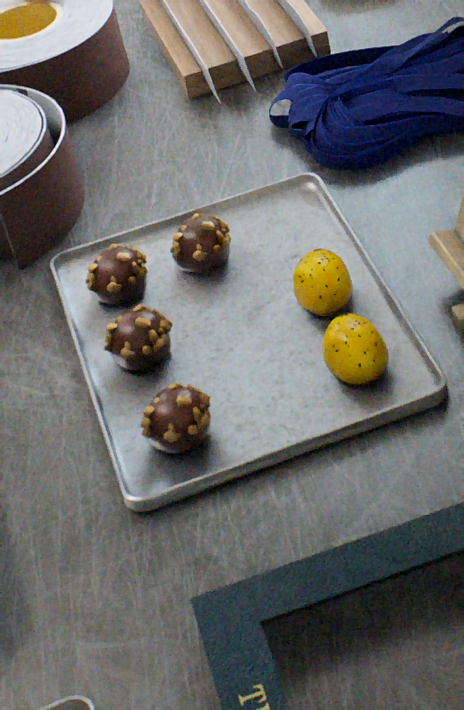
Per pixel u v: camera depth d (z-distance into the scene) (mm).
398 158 941
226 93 1035
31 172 914
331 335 773
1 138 931
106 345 804
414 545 657
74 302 865
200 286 860
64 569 703
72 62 1018
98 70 1036
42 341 844
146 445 760
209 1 1111
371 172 932
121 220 929
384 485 717
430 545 655
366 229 885
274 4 1093
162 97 1044
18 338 849
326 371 786
